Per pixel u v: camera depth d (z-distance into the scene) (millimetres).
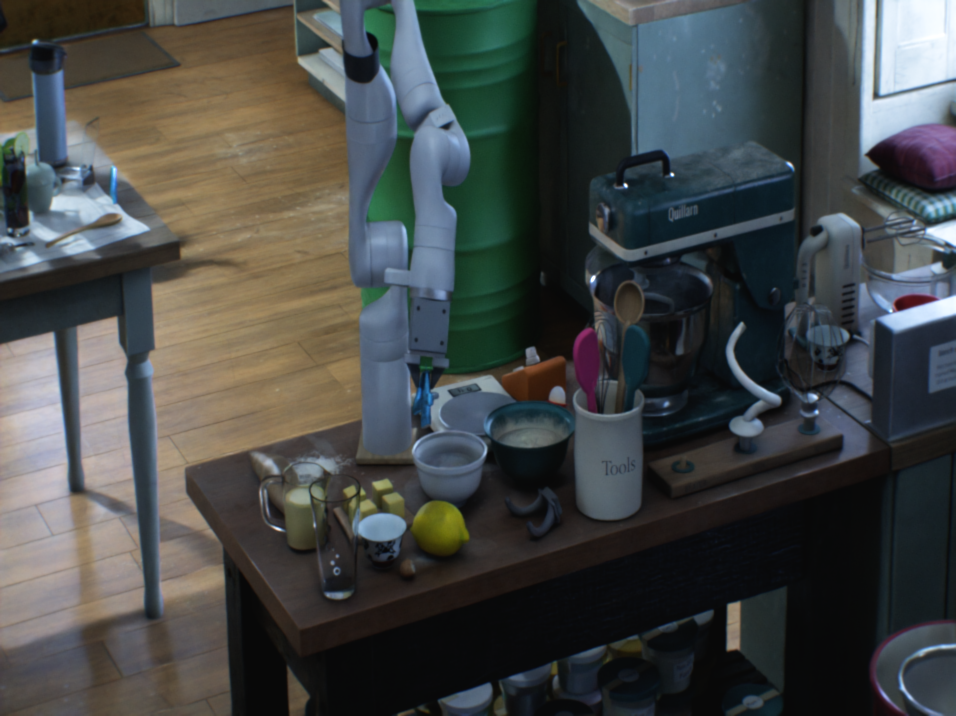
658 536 4031
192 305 7590
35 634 5883
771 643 4757
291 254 7928
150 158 8756
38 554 6229
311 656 3888
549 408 4202
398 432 4216
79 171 5864
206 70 9611
